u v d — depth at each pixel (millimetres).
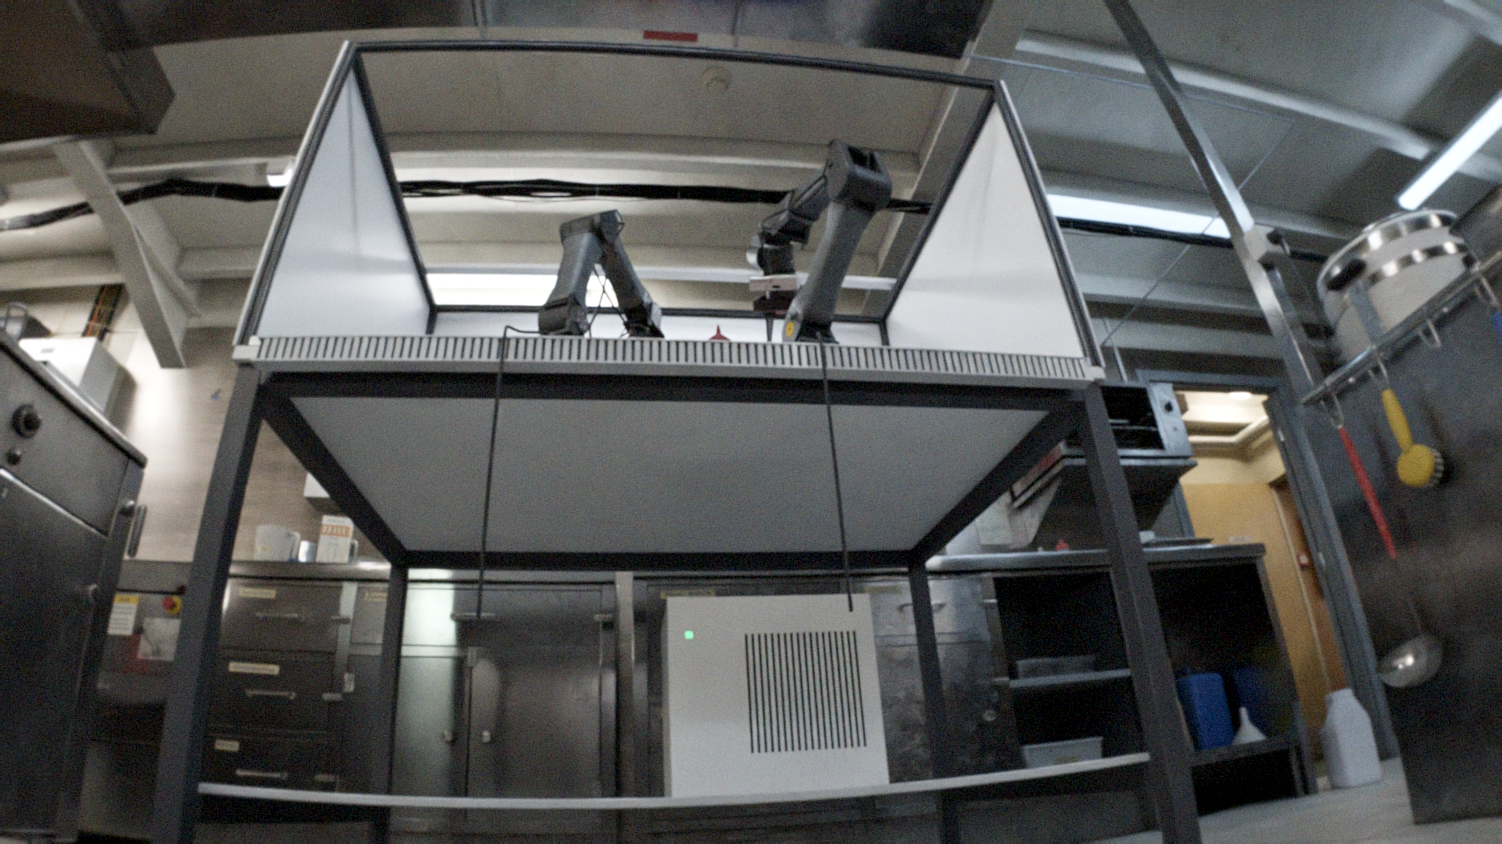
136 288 2637
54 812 1038
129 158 2374
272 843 1793
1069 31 2294
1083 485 2930
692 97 2533
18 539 1022
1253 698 2412
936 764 1744
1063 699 2604
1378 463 1250
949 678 2147
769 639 1158
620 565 1856
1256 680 2406
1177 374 3572
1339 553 3237
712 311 2266
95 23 1559
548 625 2124
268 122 2420
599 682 2066
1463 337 1056
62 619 1125
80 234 2755
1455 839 870
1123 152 2796
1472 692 1012
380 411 1181
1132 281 3514
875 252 3346
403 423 1222
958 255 1795
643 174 2854
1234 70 2395
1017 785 1354
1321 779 2639
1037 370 1154
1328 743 2169
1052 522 3118
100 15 1567
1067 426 1272
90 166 2188
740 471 1467
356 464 1352
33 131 1832
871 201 1191
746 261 3236
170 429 2797
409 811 1850
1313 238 3047
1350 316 1378
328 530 2188
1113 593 2338
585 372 1073
